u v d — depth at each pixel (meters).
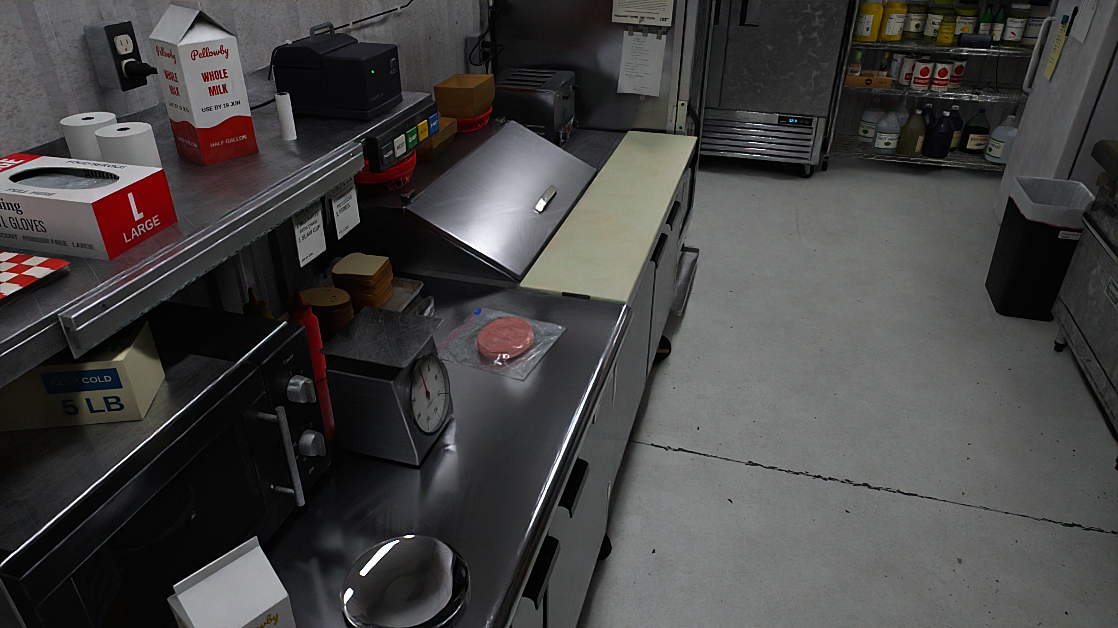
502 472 1.280
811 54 4.668
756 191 4.933
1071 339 3.024
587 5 2.810
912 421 2.863
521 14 2.896
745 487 2.552
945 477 2.597
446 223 1.903
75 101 1.263
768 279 3.862
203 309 1.176
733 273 3.919
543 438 1.358
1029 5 4.635
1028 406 2.946
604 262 1.962
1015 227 3.436
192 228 1.003
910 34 4.948
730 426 2.833
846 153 5.612
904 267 3.985
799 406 2.941
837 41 4.591
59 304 0.826
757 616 2.108
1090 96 3.364
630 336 2.160
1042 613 2.120
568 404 1.445
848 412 2.909
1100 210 2.942
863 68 5.408
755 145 5.043
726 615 2.111
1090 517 2.437
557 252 2.013
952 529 2.391
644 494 2.521
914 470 2.627
